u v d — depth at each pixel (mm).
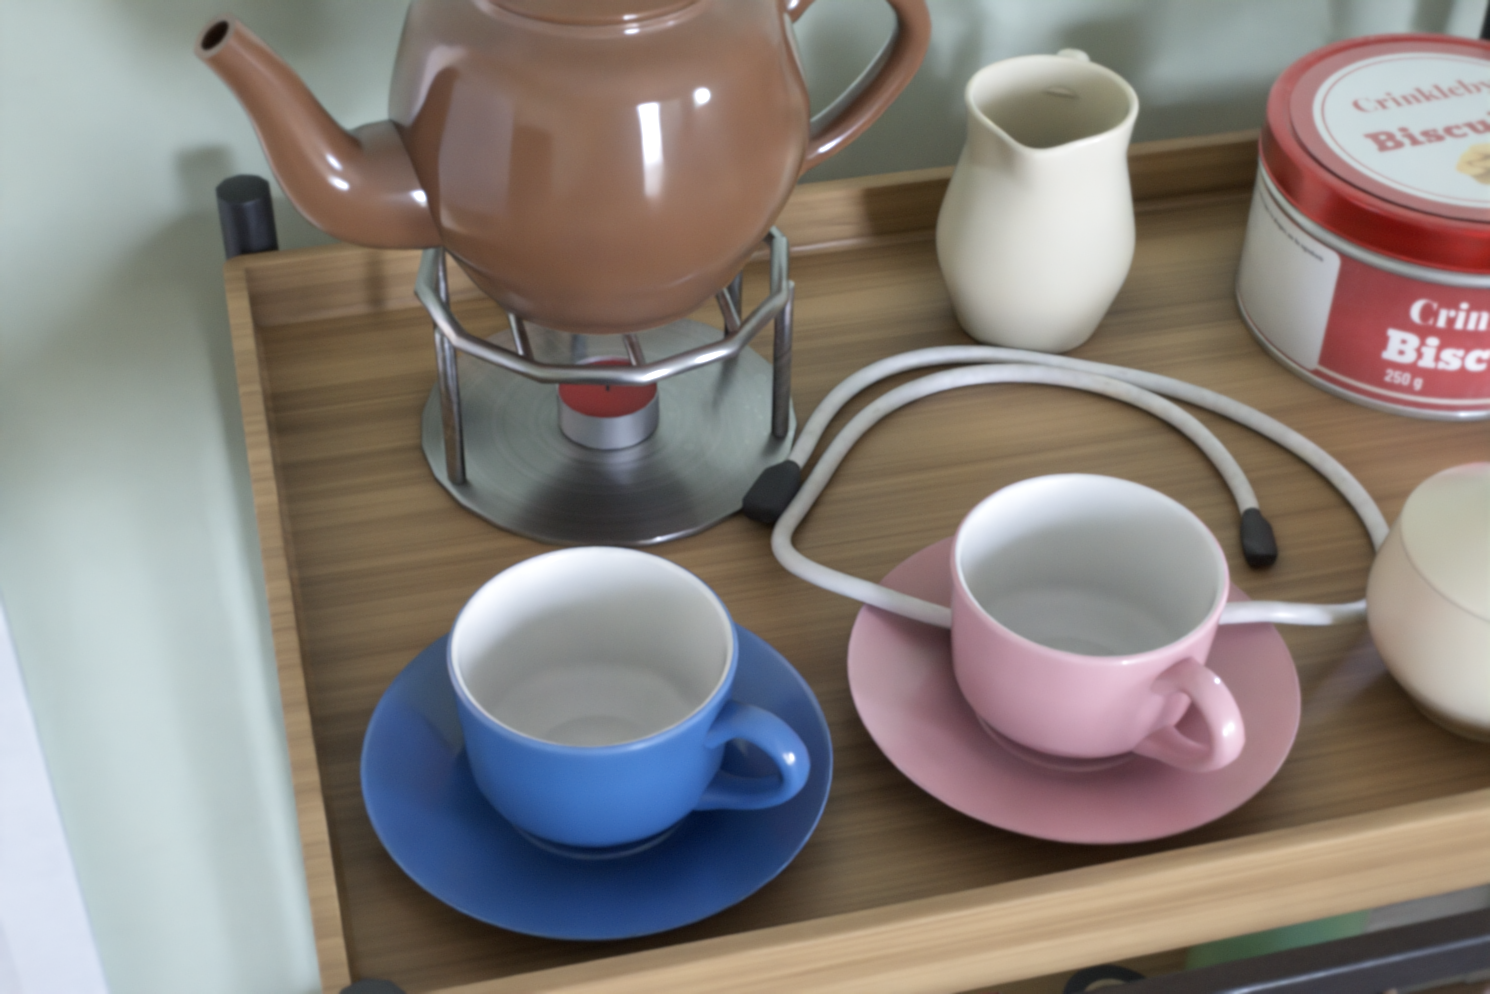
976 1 963
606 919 658
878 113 801
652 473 829
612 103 695
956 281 874
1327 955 688
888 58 796
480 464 832
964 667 710
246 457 1024
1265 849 667
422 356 884
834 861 698
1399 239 820
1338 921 1141
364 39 905
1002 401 869
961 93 992
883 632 749
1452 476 731
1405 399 862
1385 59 899
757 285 923
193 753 1134
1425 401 861
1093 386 870
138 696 1100
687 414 855
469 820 694
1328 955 688
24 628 1056
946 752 714
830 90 974
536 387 866
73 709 1096
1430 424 863
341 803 712
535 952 670
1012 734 706
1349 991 693
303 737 695
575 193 706
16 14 861
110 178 916
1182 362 889
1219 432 857
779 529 794
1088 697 681
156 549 1045
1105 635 752
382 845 699
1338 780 726
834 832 706
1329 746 737
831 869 695
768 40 722
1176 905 672
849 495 827
